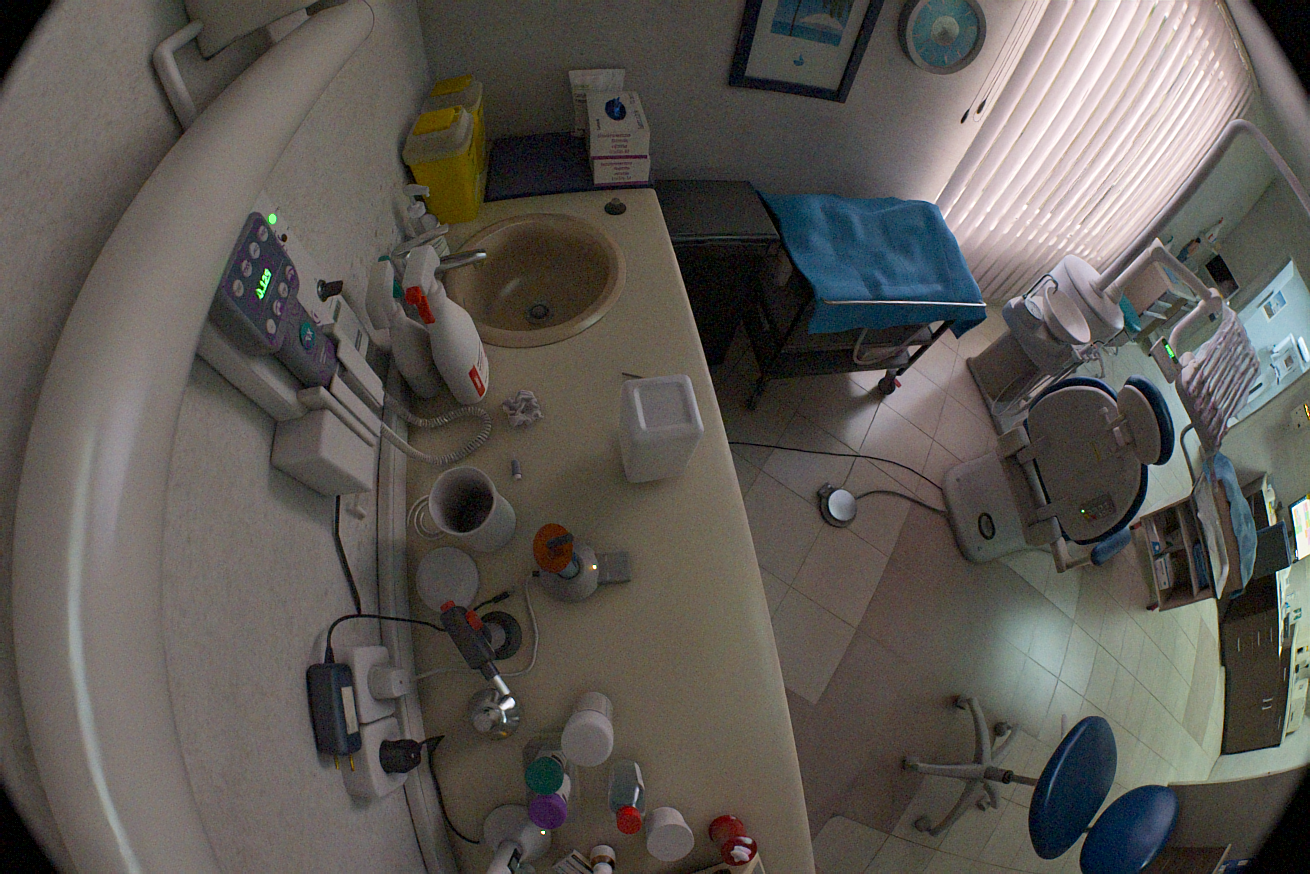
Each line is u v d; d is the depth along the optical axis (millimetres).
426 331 617
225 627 216
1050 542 1077
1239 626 1066
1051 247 1548
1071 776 572
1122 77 597
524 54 796
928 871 929
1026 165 1102
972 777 966
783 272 1360
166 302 95
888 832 1026
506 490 626
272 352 264
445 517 524
